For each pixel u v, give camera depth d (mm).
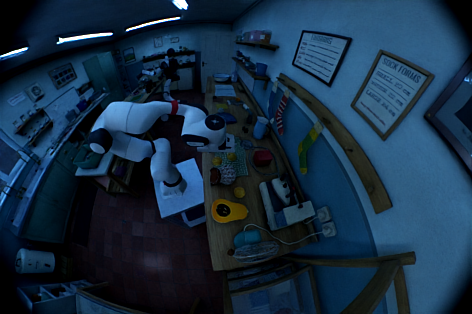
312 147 680
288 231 668
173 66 1688
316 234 614
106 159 824
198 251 1182
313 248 614
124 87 2733
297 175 853
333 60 362
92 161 664
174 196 769
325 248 511
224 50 2466
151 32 1800
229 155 891
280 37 694
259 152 922
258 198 789
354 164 383
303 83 644
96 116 1703
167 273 910
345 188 446
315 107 580
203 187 785
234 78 1971
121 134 361
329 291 351
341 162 473
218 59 2670
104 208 1119
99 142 230
